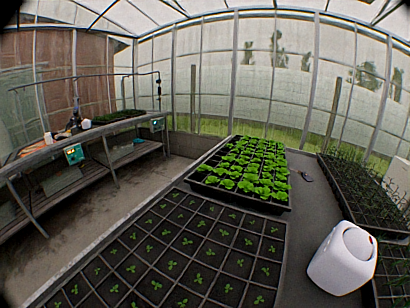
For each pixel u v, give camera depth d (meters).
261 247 0.213
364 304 0.091
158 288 0.142
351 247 0.126
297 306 0.137
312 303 0.134
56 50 1.170
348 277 0.107
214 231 0.245
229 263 0.188
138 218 0.253
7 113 0.736
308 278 0.179
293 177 0.506
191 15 1.343
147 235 0.221
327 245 0.163
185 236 0.231
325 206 0.353
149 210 0.278
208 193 0.395
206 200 0.321
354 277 0.100
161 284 0.148
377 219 0.218
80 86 1.983
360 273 0.095
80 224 0.987
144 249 0.196
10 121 0.826
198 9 1.232
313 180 0.480
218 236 0.235
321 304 0.127
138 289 0.135
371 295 0.083
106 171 1.452
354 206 0.278
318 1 0.651
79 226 0.964
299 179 0.493
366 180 0.398
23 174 0.800
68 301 0.078
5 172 0.359
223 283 0.158
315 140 3.712
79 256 0.165
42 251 0.575
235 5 1.094
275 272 0.168
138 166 2.116
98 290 0.114
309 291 0.155
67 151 0.857
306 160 0.658
